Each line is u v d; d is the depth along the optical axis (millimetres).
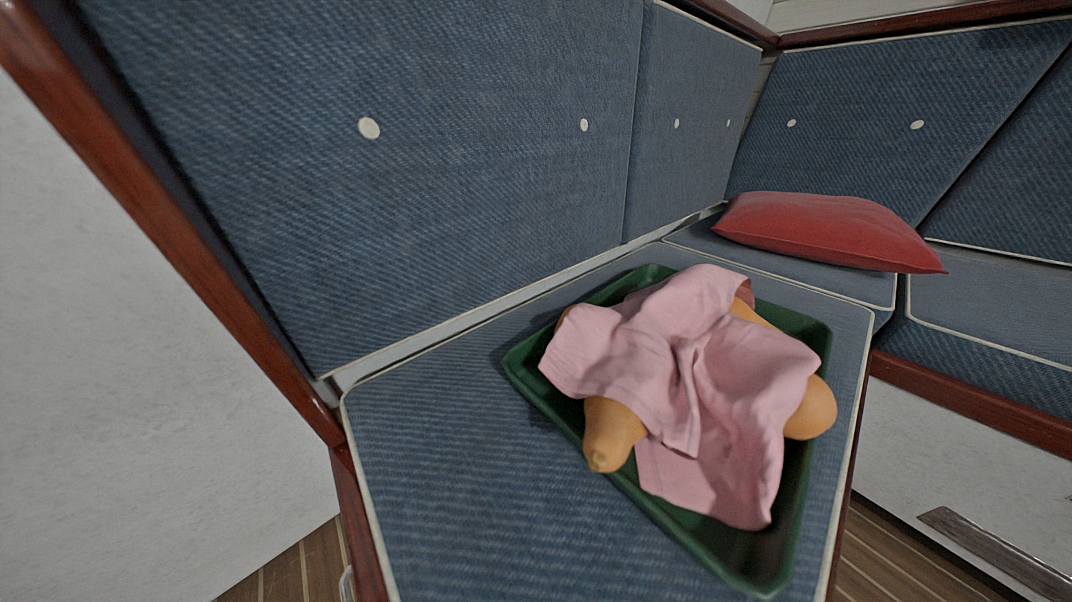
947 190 719
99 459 311
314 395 291
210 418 363
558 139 422
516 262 452
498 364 362
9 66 126
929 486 496
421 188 318
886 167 721
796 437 231
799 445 239
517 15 322
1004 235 624
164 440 341
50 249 233
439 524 220
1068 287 540
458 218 360
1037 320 450
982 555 473
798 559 203
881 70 689
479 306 437
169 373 317
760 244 639
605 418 213
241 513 450
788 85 815
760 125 884
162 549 396
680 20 512
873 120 717
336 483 310
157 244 178
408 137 292
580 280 553
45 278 238
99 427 299
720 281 330
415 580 193
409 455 264
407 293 350
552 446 272
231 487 420
